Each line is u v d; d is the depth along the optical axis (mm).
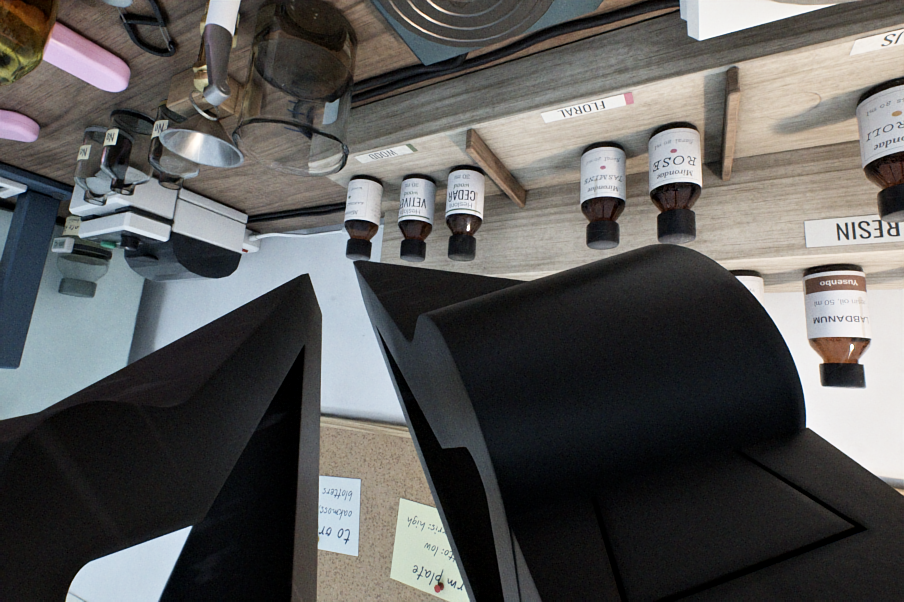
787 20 255
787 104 293
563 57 320
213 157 411
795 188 340
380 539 589
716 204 363
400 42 332
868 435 396
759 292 360
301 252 790
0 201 742
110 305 856
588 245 351
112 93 421
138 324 994
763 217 346
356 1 299
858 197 320
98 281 840
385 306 57
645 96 295
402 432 606
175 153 396
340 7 304
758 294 359
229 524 61
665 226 313
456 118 355
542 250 426
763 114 305
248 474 65
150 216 584
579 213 416
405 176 435
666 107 305
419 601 547
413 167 415
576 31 303
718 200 363
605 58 304
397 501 589
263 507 62
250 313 69
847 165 327
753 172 355
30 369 751
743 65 263
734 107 272
